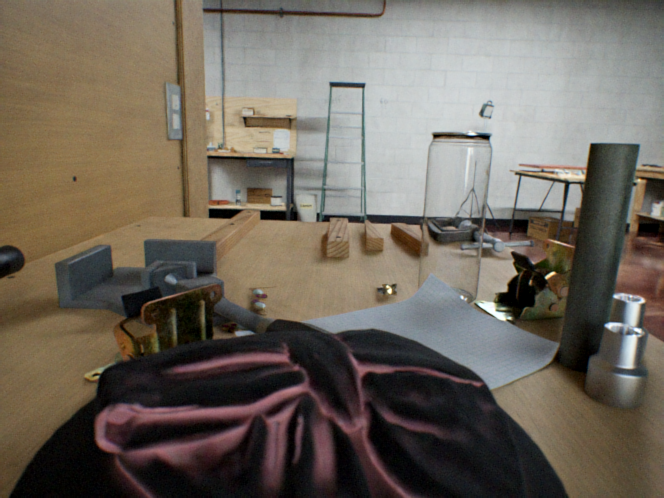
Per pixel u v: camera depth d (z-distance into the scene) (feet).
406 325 1.218
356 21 19.023
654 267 14.042
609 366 0.863
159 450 0.255
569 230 17.504
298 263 1.816
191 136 3.429
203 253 1.546
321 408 0.284
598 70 19.319
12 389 0.855
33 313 1.221
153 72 2.799
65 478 0.269
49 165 1.828
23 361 0.962
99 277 1.400
